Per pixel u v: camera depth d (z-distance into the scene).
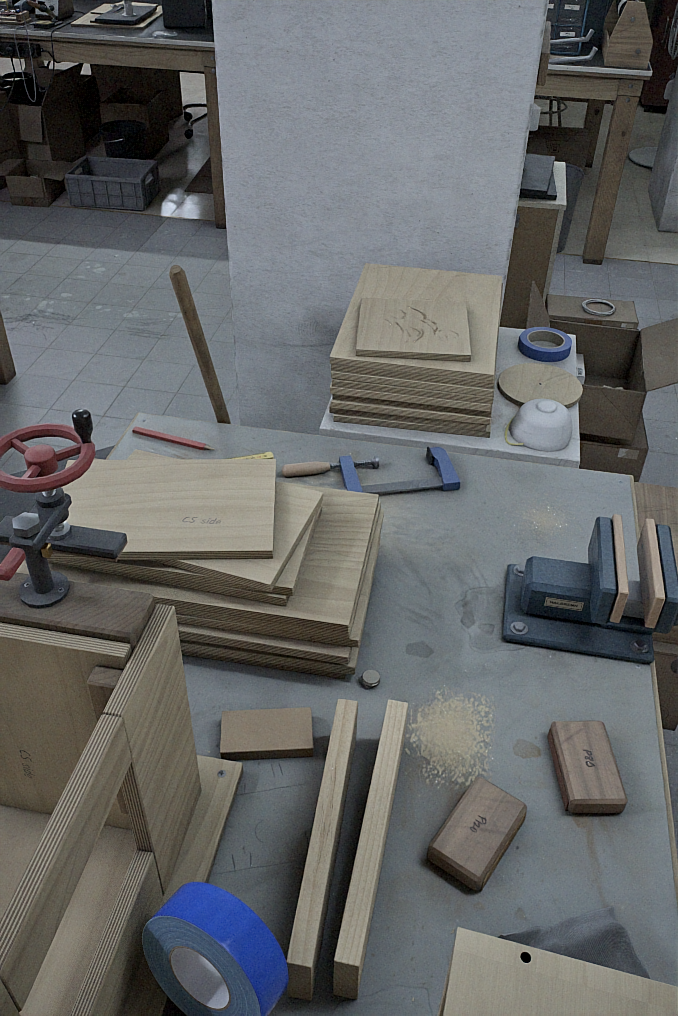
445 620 1.208
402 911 0.892
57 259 4.012
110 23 3.968
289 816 0.972
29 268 3.932
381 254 2.009
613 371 2.513
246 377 2.295
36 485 0.699
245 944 0.739
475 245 1.953
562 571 1.181
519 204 2.549
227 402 3.099
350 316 1.706
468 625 1.202
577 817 0.978
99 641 0.744
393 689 1.113
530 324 2.214
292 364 2.242
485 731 1.066
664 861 0.939
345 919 0.810
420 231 1.957
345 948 0.790
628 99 3.612
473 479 1.460
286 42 1.764
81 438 0.737
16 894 0.578
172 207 4.540
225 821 0.954
